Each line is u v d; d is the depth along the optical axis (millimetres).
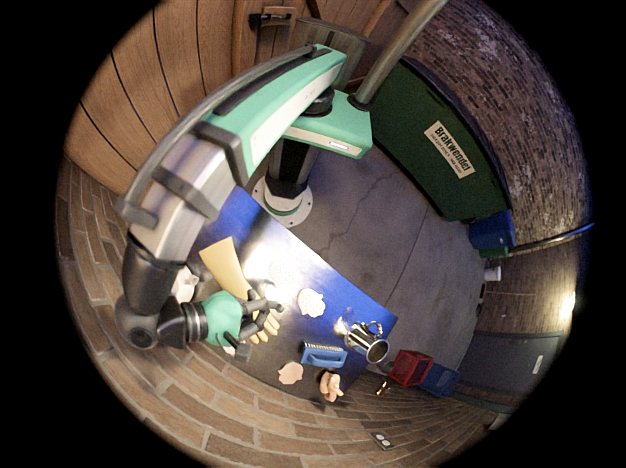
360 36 264
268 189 1086
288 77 171
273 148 795
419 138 1250
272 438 106
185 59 236
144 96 204
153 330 79
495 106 859
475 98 1013
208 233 394
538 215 999
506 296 1507
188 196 106
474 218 1831
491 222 1698
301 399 324
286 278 428
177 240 117
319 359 340
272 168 987
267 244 445
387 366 1070
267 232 453
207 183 126
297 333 402
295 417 216
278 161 899
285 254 454
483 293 1905
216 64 375
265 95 149
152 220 89
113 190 274
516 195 1288
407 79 874
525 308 931
